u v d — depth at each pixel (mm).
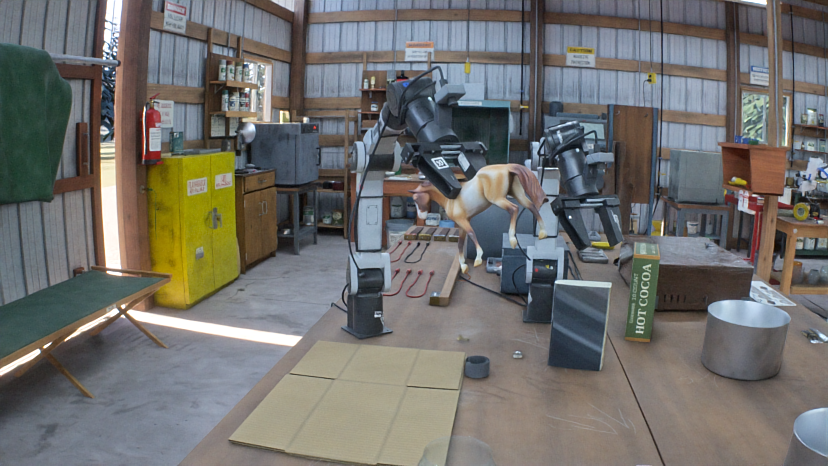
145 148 3642
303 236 6132
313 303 4365
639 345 1255
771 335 1000
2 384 2392
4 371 2547
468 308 1531
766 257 3846
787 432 800
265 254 5545
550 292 1409
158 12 3946
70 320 2397
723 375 1054
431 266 1987
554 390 1034
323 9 6994
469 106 6750
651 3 6510
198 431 2337
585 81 6766
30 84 2092
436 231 2654
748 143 3600
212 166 4277
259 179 5321
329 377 1053
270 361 3212
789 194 6062
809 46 6234
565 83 6800
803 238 6178
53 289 2861
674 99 6660
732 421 866
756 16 6321
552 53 6759
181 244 3919
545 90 6844
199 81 4841
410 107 938
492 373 1114
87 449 2010
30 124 2112
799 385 974
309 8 7030
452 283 1672
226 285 4689
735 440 802
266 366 3136
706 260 1521
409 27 6911
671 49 6559
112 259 5590
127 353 3100
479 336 1321
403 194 4779
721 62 6495
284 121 6246
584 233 1009
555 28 6707
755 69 6406
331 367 1100
